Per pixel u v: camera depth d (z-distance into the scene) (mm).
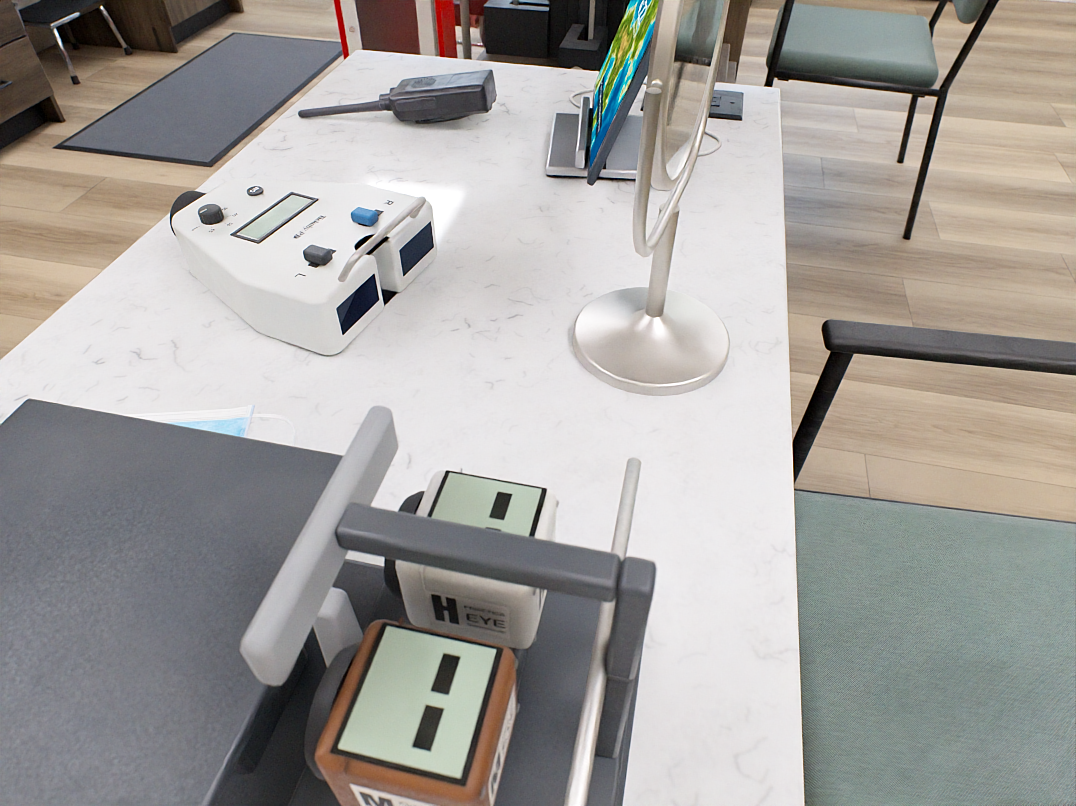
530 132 848
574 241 681
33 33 3065
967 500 1417
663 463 486
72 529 312
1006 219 2176
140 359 557
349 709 205
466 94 807
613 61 783
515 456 490
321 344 549
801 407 1597
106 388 534
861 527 813
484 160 796
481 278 637
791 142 2537
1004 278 1956
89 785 239
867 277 1954
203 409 519
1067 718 663
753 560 432
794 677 381
